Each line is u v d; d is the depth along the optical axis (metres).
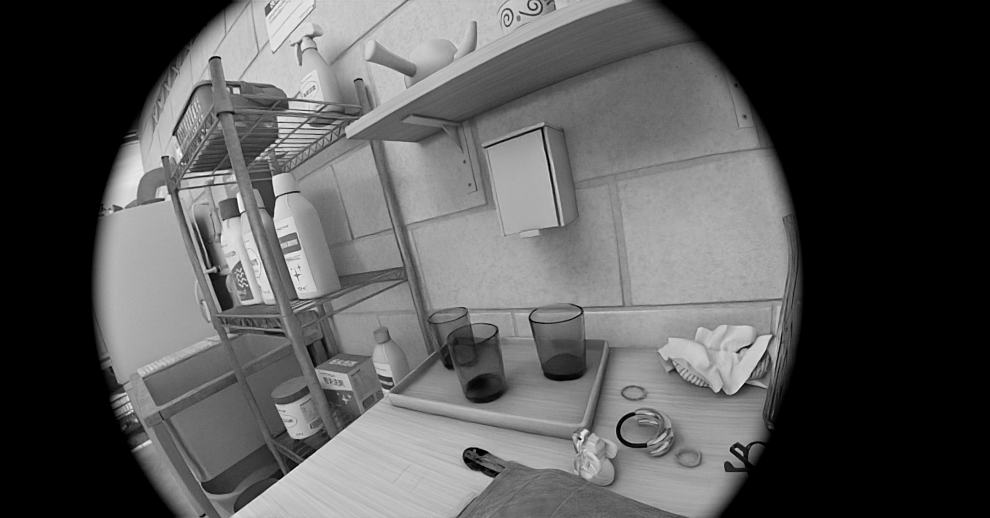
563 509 0.191
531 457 0.318
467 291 0.634
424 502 0.293
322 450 0.410
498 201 0.436
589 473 0.263
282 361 0.921
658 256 0.421
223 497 0.940
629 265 0.448
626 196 0.422
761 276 0.350
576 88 0.411
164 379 0.977
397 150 0.619
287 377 0.931
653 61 0.347
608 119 0.402
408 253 0.673
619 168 0.415
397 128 0.469
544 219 0.407
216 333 1.351
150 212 1.148
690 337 0.426
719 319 0.397
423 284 0.699
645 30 0.280
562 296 0.523
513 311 0.592
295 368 0.954
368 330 0.874
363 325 0.880
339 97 0.593
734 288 0.375
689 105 0.342
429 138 0.570
